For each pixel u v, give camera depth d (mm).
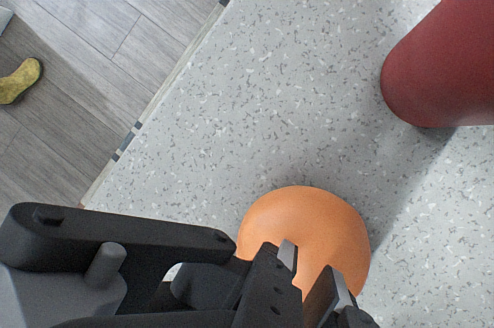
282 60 202
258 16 202
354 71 197
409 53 140
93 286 63
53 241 58
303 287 160
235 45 205
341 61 198
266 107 205
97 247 65
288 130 204
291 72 202
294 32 200
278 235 162
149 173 218
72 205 1234
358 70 197
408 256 199
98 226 69
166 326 53
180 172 215
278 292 74
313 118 202
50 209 62
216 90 209
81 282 63
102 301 61
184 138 213
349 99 198
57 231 60
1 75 1240
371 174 199
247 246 169
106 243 65
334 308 108
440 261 197
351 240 159
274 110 205
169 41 1148
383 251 201
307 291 160
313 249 157
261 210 171
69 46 1198
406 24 191
